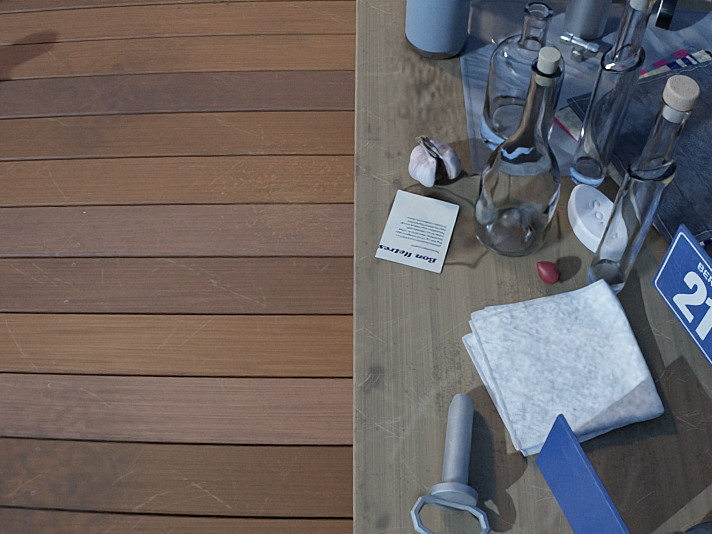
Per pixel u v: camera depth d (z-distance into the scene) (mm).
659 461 786
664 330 866
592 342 846
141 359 1723
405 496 764
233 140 2053
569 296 874
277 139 2057
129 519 1539
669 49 1103
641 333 863
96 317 1773
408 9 1027
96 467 1591
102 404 1664
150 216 1922
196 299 1806
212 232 1902
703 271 800
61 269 1838
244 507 1562
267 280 1838
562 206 950
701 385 831
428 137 999
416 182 961
